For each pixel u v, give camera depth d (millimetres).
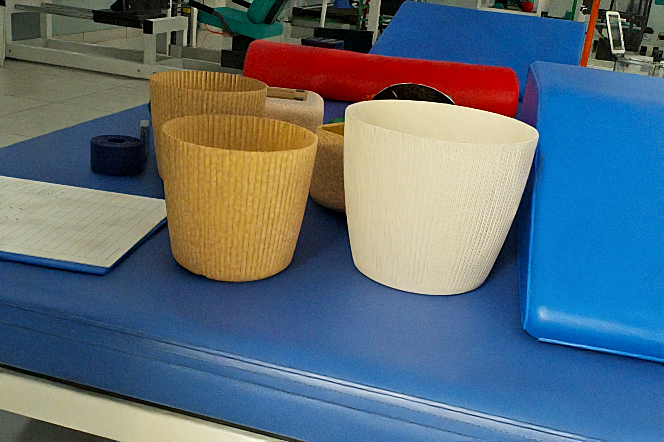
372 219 738
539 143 857
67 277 710
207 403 645
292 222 736
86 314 663
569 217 760
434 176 692
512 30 2206
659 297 684
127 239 796
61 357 672
